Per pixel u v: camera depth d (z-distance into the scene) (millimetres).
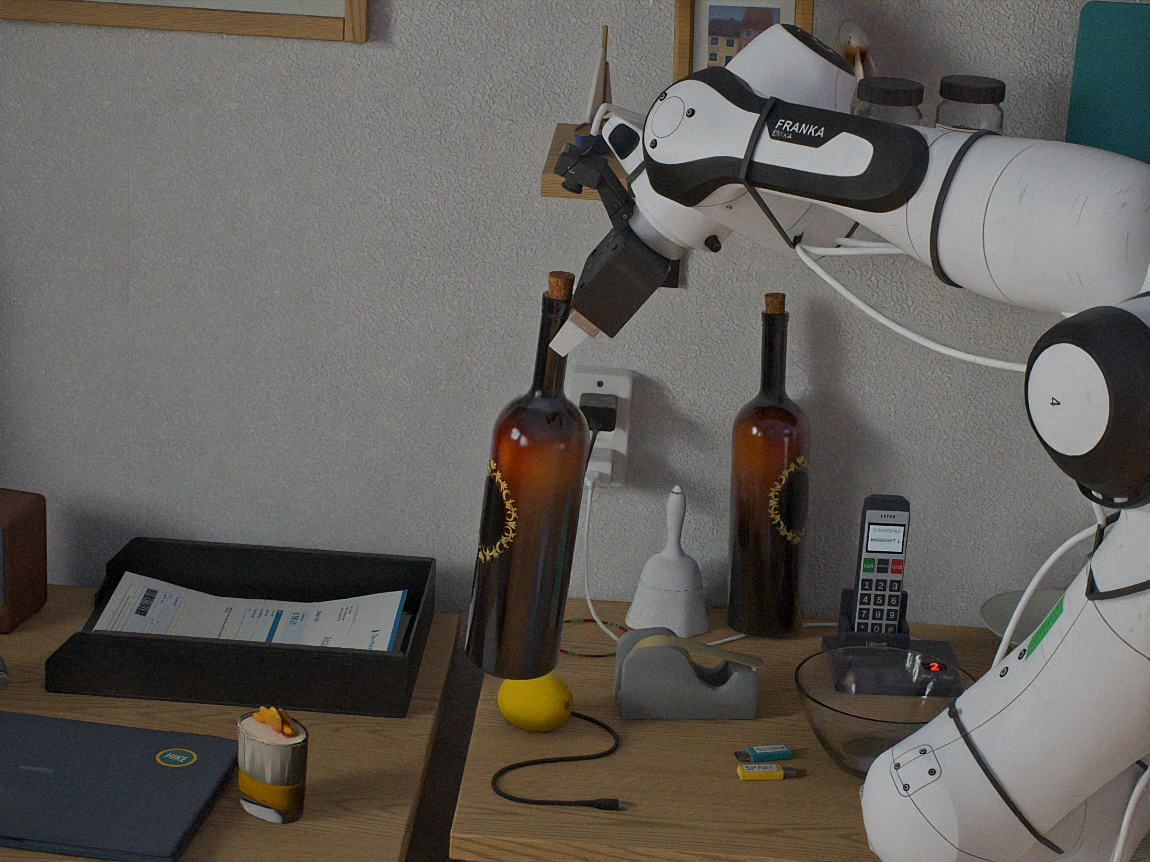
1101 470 1493
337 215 2541
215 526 2654
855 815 2201
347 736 2338
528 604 2055
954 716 1653
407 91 2497
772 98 1720
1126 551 1546
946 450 2587
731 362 2569
